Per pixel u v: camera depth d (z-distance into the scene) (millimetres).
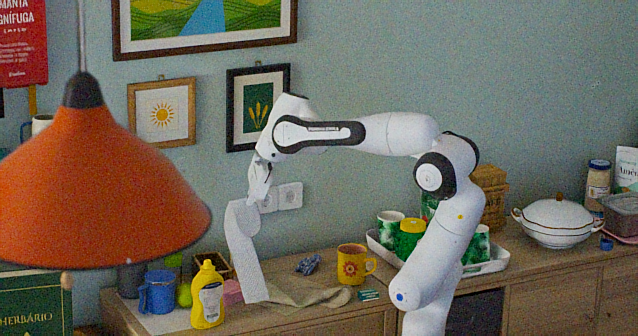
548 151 4595
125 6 3731
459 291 4060
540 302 4228
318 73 4087
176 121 3912
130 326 3733
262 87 4006
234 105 3982
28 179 1818
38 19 3588
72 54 3712
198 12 3836
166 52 3821
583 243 4363
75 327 3982
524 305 4201
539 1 4380
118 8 3716
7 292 3530
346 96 4158
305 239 4255
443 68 4290
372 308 3930
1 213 1816
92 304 3984
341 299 3890
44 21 3598
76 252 1775
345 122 3391
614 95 4651
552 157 4612
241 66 3961
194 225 1880
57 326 3604
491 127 4452
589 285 4301
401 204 4383
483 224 4386
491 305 4146
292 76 4049
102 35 3735
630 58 4632
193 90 3896
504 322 4184
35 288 3549
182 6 3808
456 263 3427
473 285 4078
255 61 3972
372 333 3962
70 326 3615
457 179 3305
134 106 3829
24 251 1782
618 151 4594
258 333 3775
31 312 3568
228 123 3984
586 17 4488
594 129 4658
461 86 4344
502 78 4409
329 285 4013
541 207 4314
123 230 1797
